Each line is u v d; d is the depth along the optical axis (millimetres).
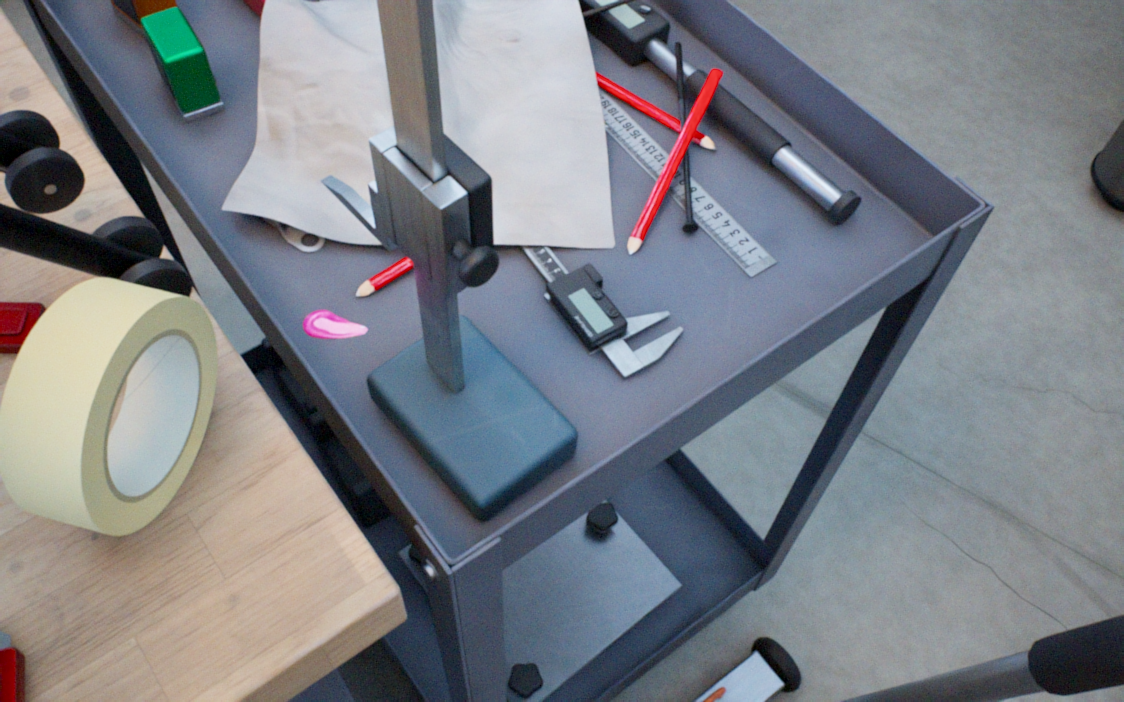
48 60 1970
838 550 1463
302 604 481
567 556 1267
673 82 837
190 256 1720
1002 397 1612
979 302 1714
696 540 1317
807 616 1409
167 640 470
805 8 2119
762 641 1322
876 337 874
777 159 769
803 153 797
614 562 1264
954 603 1425
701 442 1553
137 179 1072
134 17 830
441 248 488
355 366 678
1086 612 1423
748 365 621
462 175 474
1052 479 1535
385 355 684
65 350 421
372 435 651
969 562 1459
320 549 496
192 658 466
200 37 850
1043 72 2032
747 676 1300
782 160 766
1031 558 1465
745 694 1288
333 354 683
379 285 709
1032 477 1536
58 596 480
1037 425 1586
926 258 696
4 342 545
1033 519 1499
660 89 832
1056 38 2089
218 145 784
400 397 632
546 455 615
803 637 1392
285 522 503
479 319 702
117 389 431
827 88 766
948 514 1499
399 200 497
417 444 628
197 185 761
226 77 825
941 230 743
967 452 1557
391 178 489
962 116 1957
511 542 578
